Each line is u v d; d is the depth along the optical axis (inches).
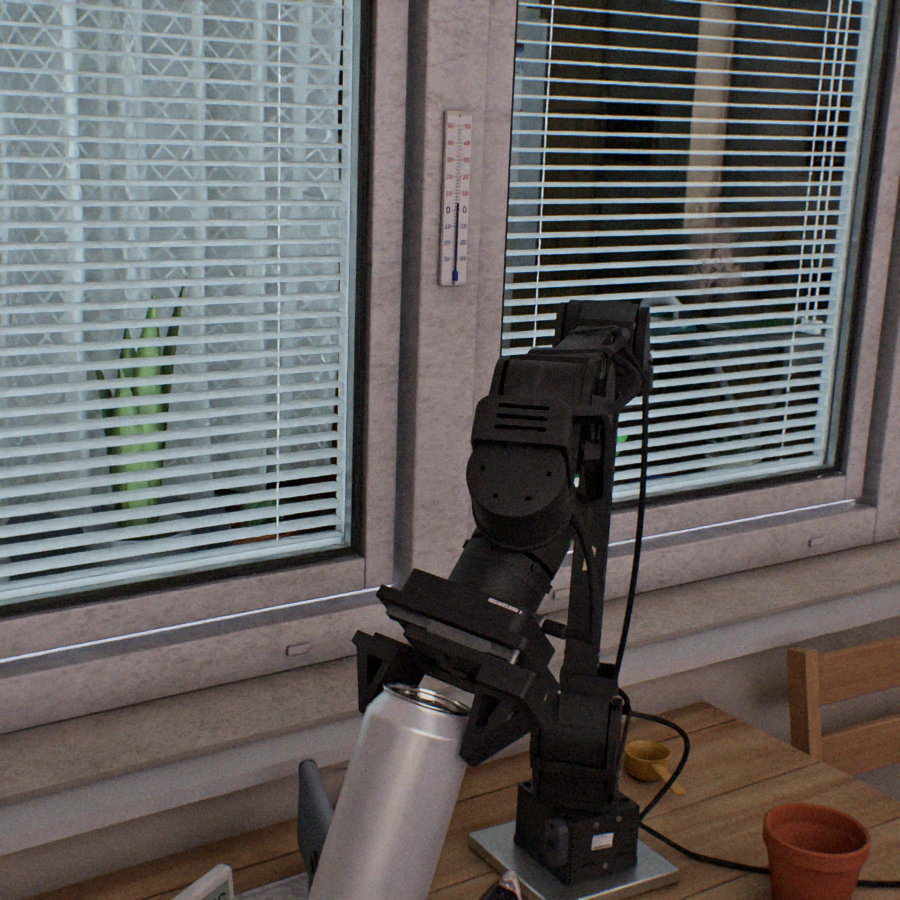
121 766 53.86
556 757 52.51
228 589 61.62
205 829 56.63
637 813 54.45
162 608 59.97
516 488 30.27
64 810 51.31
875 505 85.62
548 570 32.47
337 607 64.84
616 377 48.94
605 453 32.59
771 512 81.36
